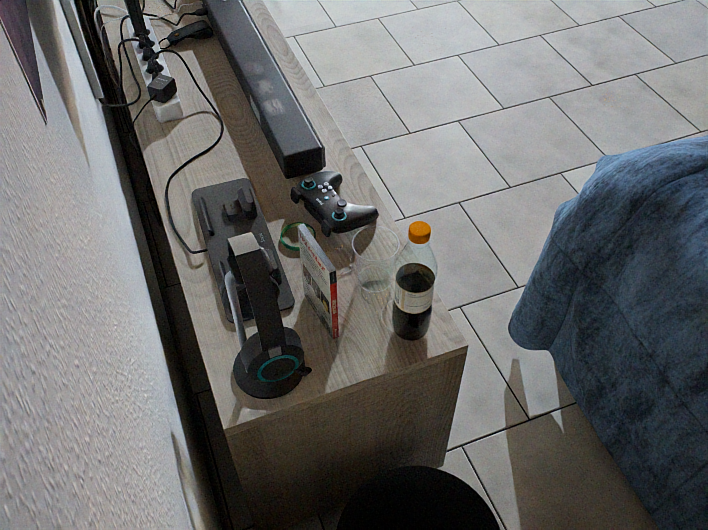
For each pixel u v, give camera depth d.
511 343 1.689
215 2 1.657
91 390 0.407
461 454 1.501
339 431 1.138
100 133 1.240
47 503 0.256
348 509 1.150
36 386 0.288
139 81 1.555
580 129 2.228
